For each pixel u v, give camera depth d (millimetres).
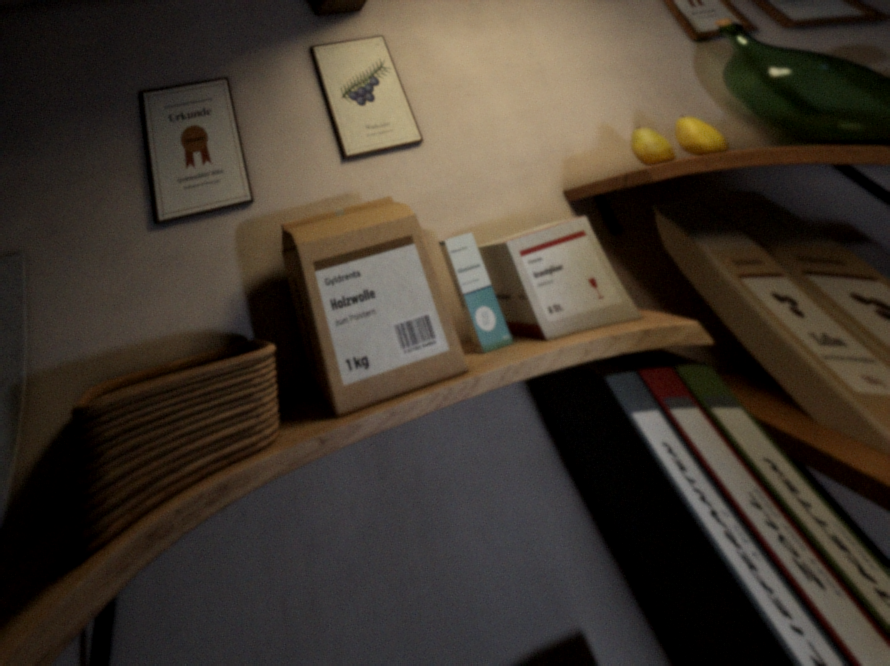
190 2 1425
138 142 1212
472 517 985
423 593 940
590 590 996
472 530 979
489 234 1237
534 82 1480
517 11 1602
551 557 995
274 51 1391
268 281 1109
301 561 919
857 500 1154
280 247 1148
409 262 976
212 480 760
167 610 882
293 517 933
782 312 1081
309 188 1224
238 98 1307
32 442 922
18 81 1237
